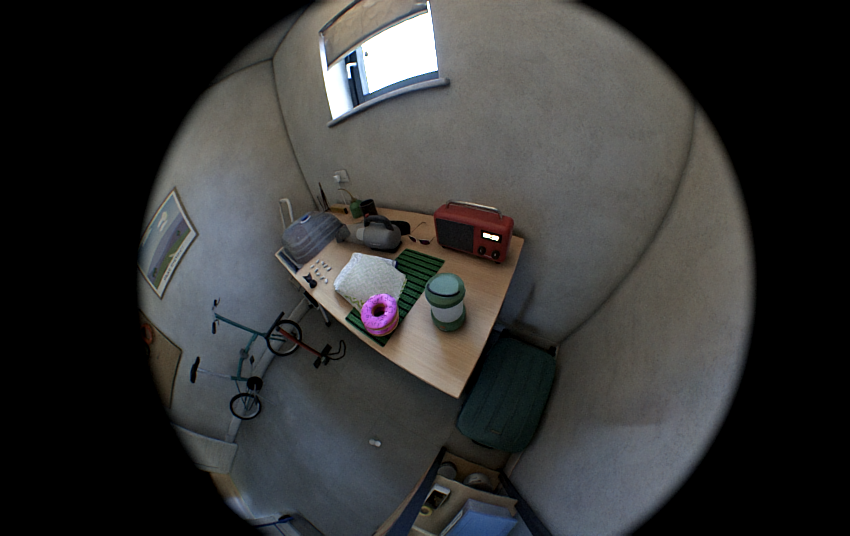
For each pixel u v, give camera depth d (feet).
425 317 1.604
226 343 2.290
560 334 3.340
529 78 0.769
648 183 0.791
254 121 1.244
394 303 1.445
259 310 3.514
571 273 2.213
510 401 2.649
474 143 1.618
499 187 1.914
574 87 0.620
